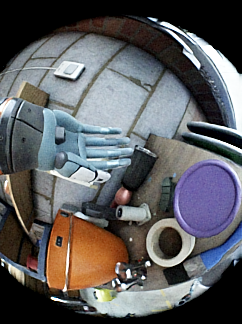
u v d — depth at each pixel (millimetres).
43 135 55
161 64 224
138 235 224
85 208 265
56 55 114
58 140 71
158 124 361
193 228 69
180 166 197
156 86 282
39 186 347
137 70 237
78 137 113
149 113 332
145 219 222
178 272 64
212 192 67
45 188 359
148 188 274
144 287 85
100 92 261
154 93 296
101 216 276
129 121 332
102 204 477
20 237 363
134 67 228
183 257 78
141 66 228
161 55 169
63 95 230
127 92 279
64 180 369
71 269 85
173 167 216
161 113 341
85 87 239
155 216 208
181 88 295
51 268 62
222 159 100
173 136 403
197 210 76
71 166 77
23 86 74
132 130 350
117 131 146
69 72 172
